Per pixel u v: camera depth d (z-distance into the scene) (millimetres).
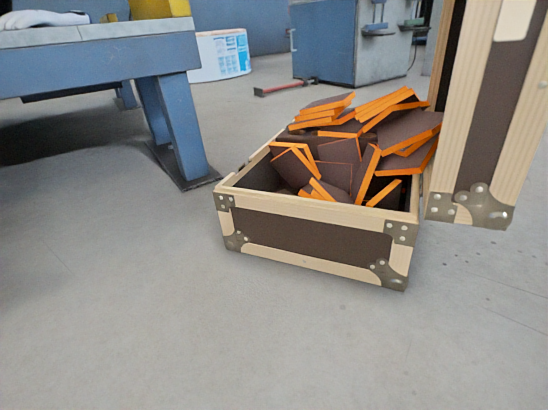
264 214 538
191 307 513
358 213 456
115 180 992
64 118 1854
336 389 381
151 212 796
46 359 451
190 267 599
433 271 538
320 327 459
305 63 2194
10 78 589
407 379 385
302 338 446
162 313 507
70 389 409
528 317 445
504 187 353
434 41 1939
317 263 548
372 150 581
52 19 782
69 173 1077
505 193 356
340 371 400
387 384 381
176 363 429
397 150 572
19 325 510
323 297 508
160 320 495
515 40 282
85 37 625
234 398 382
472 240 600
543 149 929
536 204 686
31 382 422
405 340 430
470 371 387
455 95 323
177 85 782
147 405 383
